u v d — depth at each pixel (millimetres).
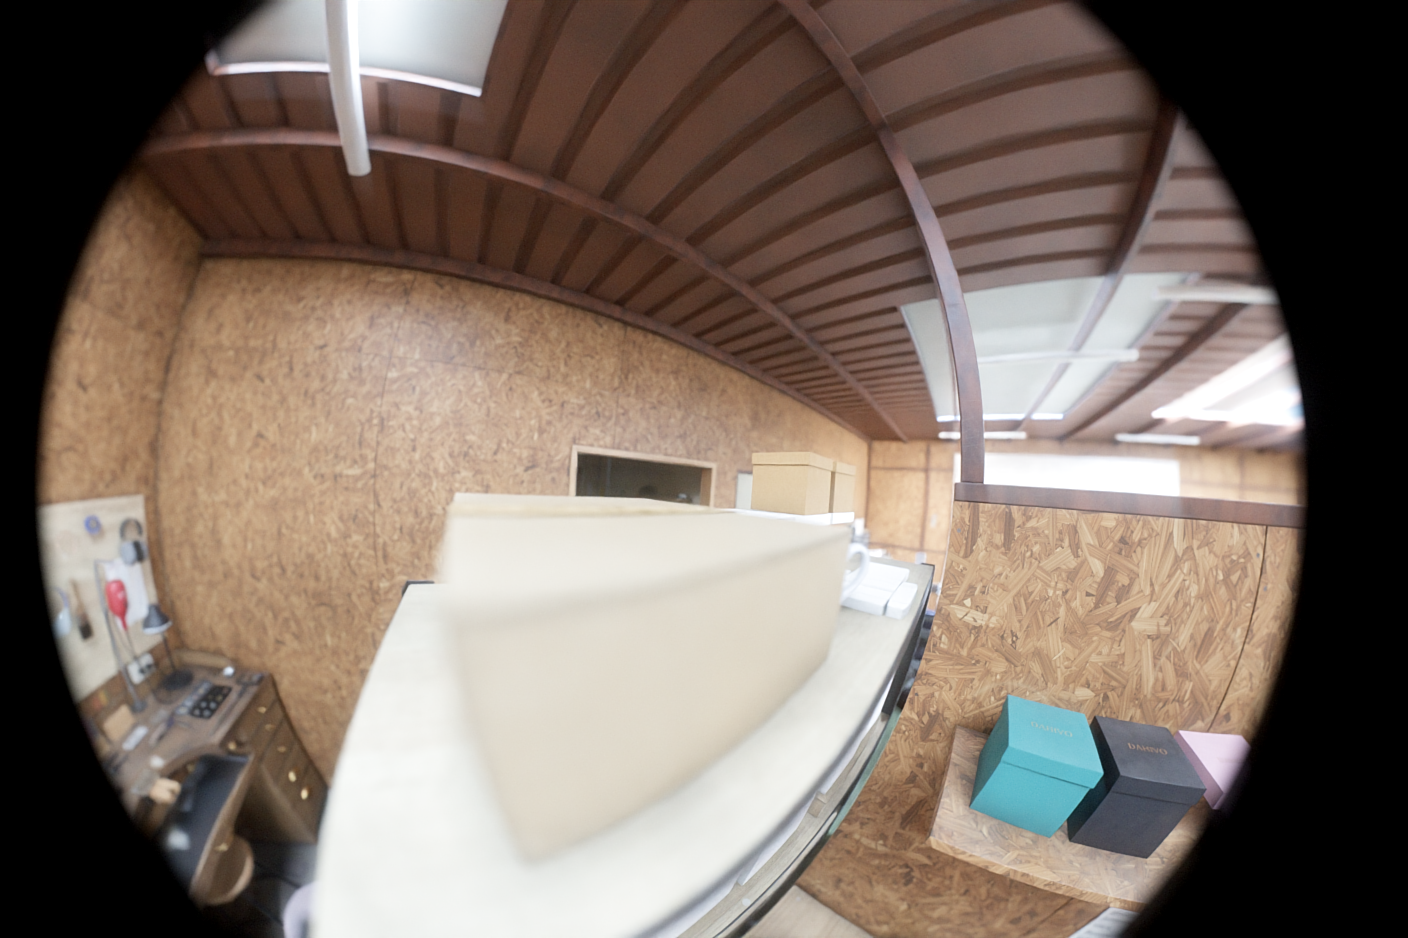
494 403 1231
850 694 165
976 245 562
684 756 97
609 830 73
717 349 2026
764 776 105
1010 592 246
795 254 970
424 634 188
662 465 2962
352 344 772
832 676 190
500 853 51
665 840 70
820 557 165
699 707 99
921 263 784
